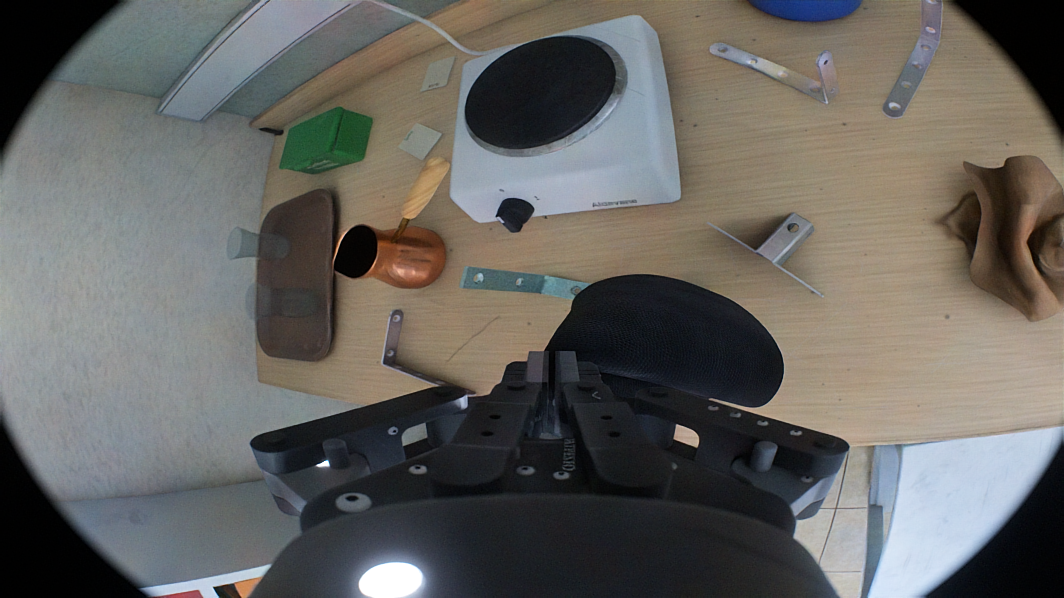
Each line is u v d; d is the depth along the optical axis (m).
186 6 0.353
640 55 0.326
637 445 0.085
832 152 0.298
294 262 0.662
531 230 0.439
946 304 0.248
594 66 0.333
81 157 0.478
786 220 0.291
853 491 0.937
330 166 0.614
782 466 0.087
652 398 0.120
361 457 0.097
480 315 0.463
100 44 0.359
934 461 0.337
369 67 0.585
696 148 0.358
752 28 0.327
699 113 0.357
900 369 0.264
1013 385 0.208
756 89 0.329
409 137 0.542
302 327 0.637
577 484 0.079
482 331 0.461
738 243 0.338
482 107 0.391
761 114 0.328
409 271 0.465
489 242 0.464
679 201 0.365
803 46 0.303
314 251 0.631
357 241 0.474
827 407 0.290
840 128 0.293
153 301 0.599
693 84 0.360
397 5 0.461
